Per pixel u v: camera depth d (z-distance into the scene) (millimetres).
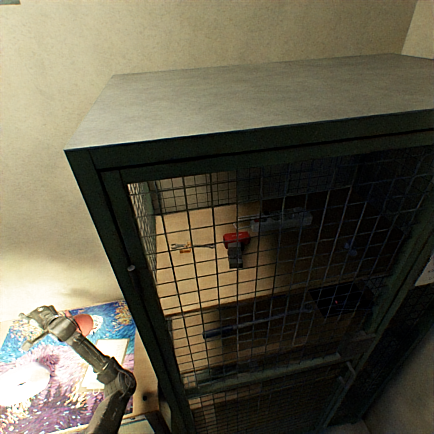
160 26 864
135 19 841
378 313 907
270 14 903
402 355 1191
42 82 889
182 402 1017
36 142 993
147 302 641
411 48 1017
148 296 629
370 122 472
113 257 536
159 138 417
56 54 854
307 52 994
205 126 453
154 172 450
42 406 1141
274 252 1019
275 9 897
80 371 1248
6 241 1208
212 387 1010
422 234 697
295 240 1067
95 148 407
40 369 1129
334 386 1287
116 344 1339
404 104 505
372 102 524
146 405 1128
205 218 1206
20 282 1359
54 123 968
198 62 944
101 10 813
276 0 883
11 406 1146
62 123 973
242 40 931
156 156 432
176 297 875
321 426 1624
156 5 831
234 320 1237
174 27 872
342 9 935
